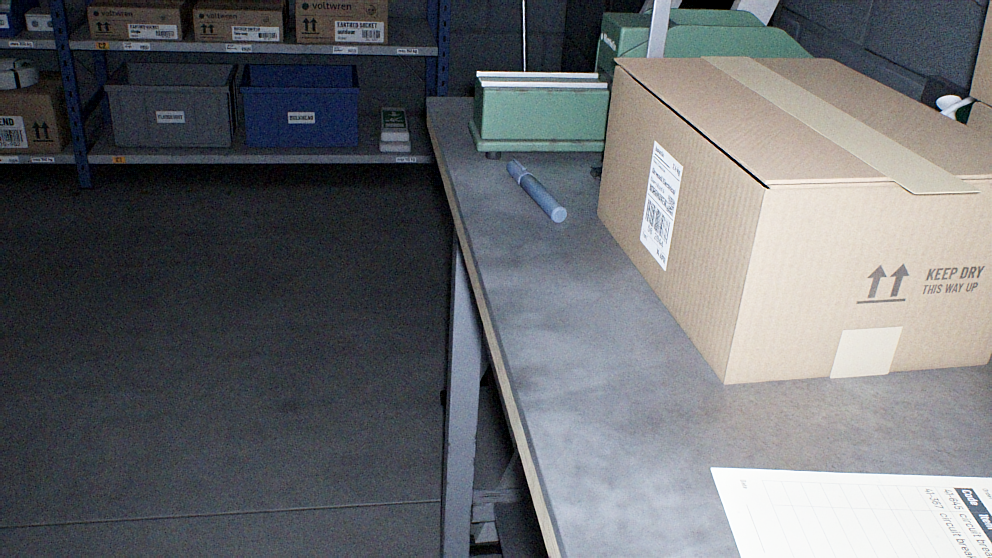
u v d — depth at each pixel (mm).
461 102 1209
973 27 1255
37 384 2077
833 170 594
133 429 1953
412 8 3383
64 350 2205
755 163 598
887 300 638
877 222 605
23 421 1956
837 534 517
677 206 706
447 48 3020
